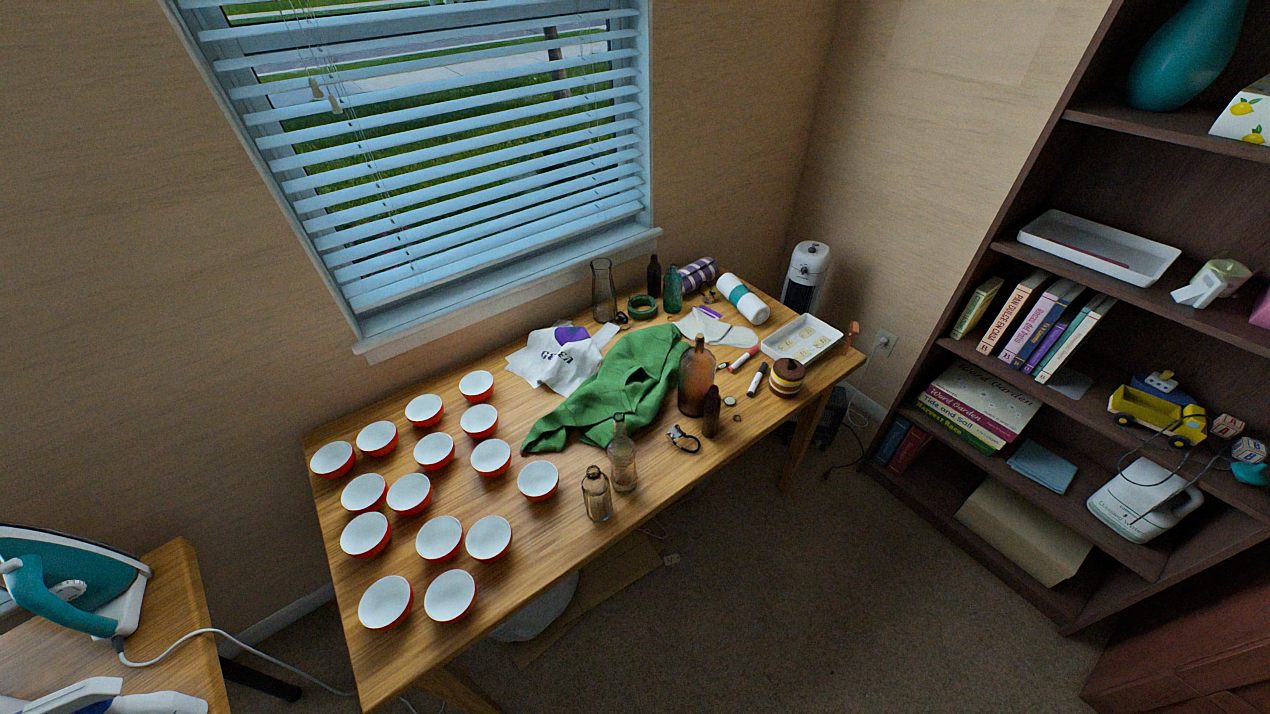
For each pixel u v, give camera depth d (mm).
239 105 846
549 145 1191
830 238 1898
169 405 973
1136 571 1196
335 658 1449
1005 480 1390
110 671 803
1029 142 1246
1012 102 1239
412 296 1258
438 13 896
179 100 742
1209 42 814
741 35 1330
